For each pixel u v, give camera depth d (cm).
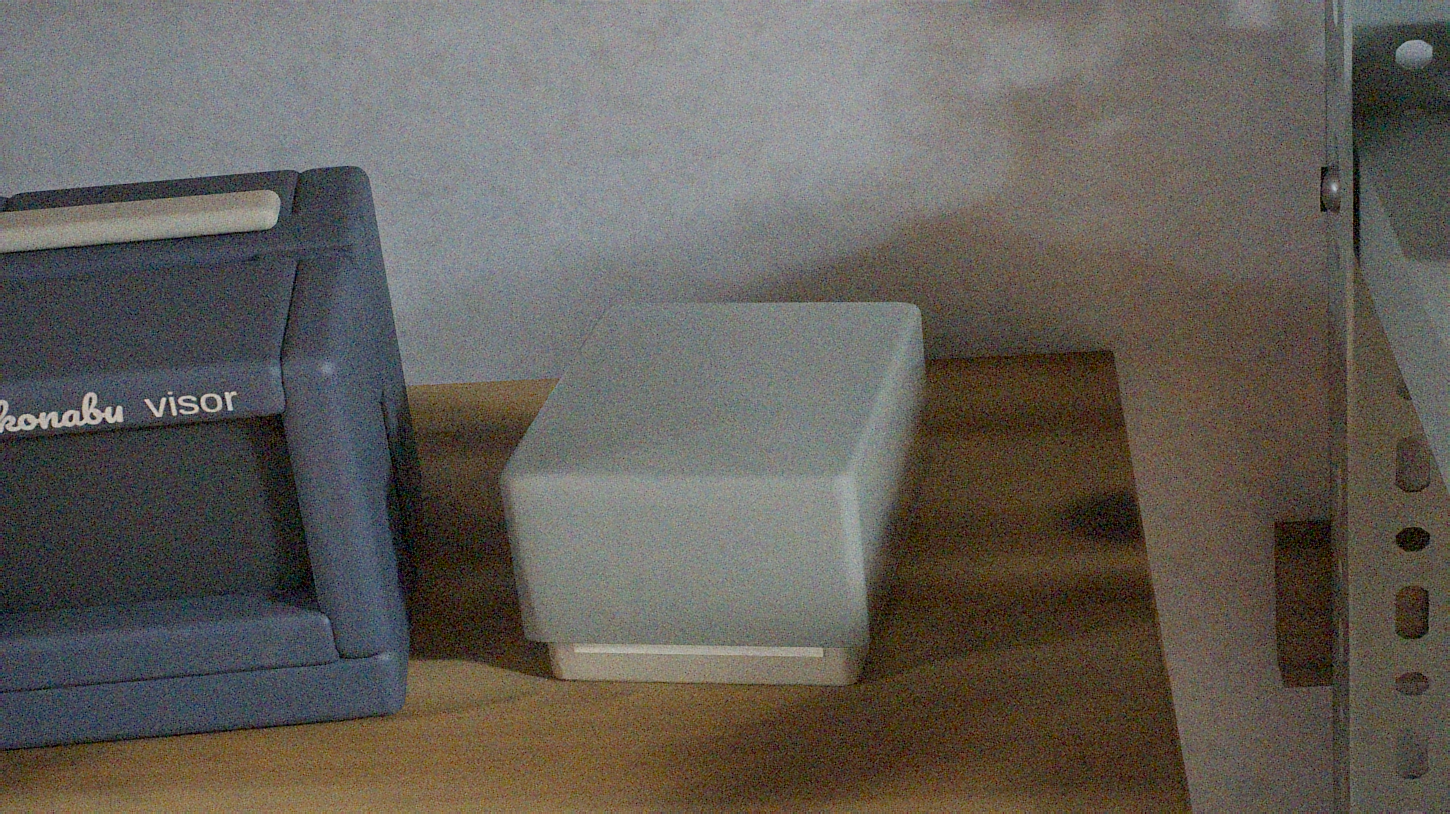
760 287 79.4
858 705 63.0
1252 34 75.4
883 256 78.8
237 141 78.0
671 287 79.5
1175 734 61.0
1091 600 66.5
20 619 62.7
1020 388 77.6
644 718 63.2
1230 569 82.8
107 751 63.6
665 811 59.6
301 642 62.0
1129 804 58.6
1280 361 79.7
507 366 80.8
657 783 60.7
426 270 79.6
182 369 59.2
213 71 77.1
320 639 62.0
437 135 77.7
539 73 76.8
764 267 79.1
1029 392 77.3
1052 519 70.4
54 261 65.5
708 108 77.0
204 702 62.8
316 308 61.6
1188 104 76.4
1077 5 75.2
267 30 76.5
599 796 60.4
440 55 76.7
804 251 78.8
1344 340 73.8
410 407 79.5
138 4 76.4
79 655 61.9
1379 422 78.1
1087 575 67.6
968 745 61.1
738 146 77.5
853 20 75.7
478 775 61.5
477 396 79.9
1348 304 72.9
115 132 78.1
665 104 77.0
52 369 59.6
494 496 73.9
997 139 77.1
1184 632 83.9
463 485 74.7
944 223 78.2
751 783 60.4
